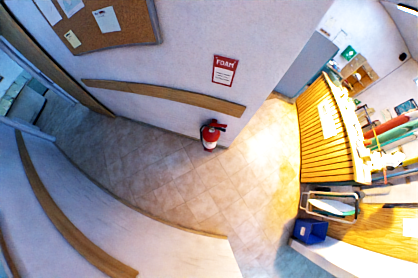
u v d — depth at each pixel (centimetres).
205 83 49.5
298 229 104.3
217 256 64.9
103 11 12.5
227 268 51.1
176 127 119.6
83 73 47.1
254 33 23.1
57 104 124.8
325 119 114.9
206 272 44.2
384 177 75.7
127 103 89.1
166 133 143.0
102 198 78.3
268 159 147.9
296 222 114.7
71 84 55.7
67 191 45.5
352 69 133.2
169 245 63.7
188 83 51.7
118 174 112.7
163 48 33.2
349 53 116.6
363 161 63.8
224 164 138.4
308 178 123.8
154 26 22.6
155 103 78.6
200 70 42.4
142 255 41.2
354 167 60.8
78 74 47.8
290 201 128.6
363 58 95.4
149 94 64.8
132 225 67.7
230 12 18.7
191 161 134.5
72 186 56.6
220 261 58.7
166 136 141.5
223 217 114.4
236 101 56.7
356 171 57.5
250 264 90.4
